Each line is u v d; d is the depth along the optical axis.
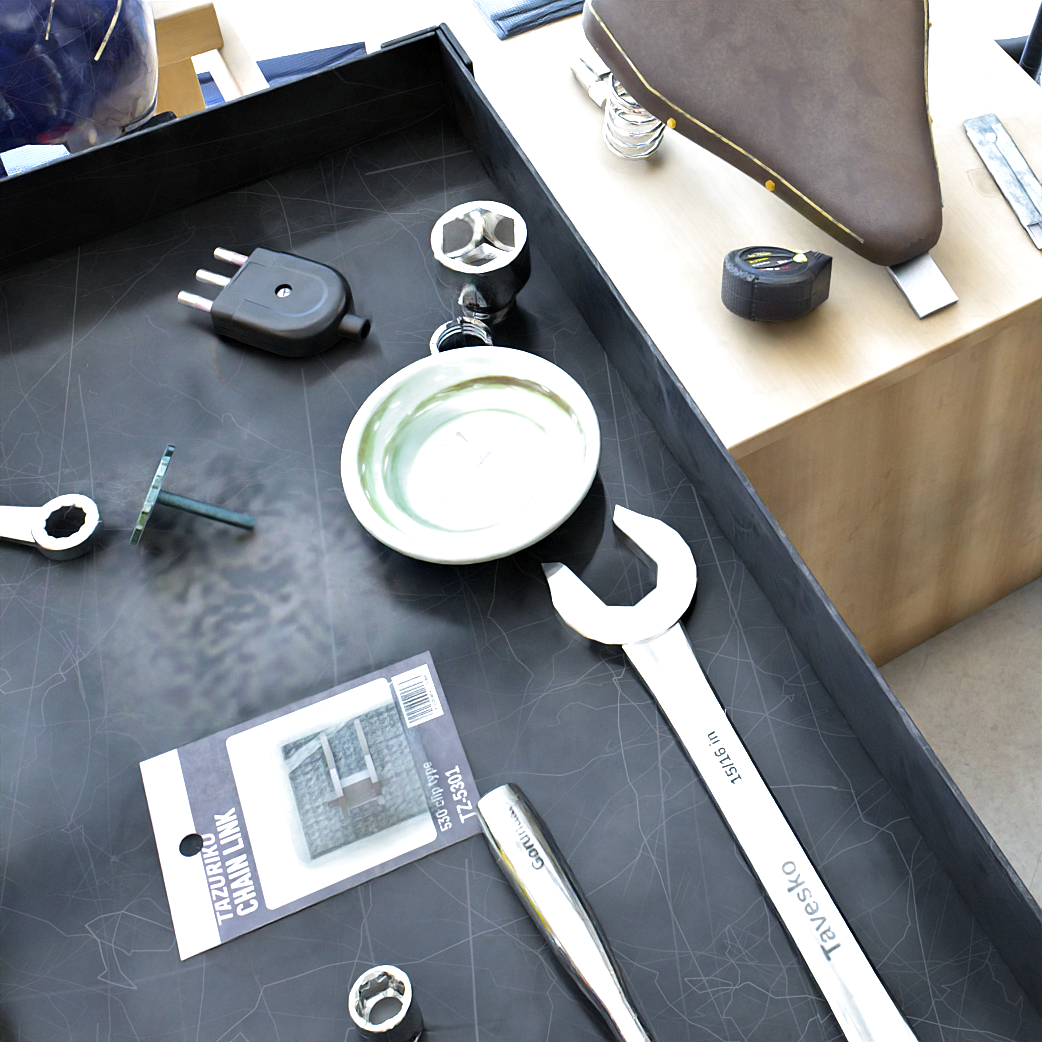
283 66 1.955
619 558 0.639
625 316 0.660
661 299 1.168
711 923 0.546
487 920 0.544
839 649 0.576
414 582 0.628
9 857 0.551
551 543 0.642
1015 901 0.514
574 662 0.608
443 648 0.610
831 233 1.170
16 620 0.610
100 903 0.543
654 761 0.584
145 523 0.626
